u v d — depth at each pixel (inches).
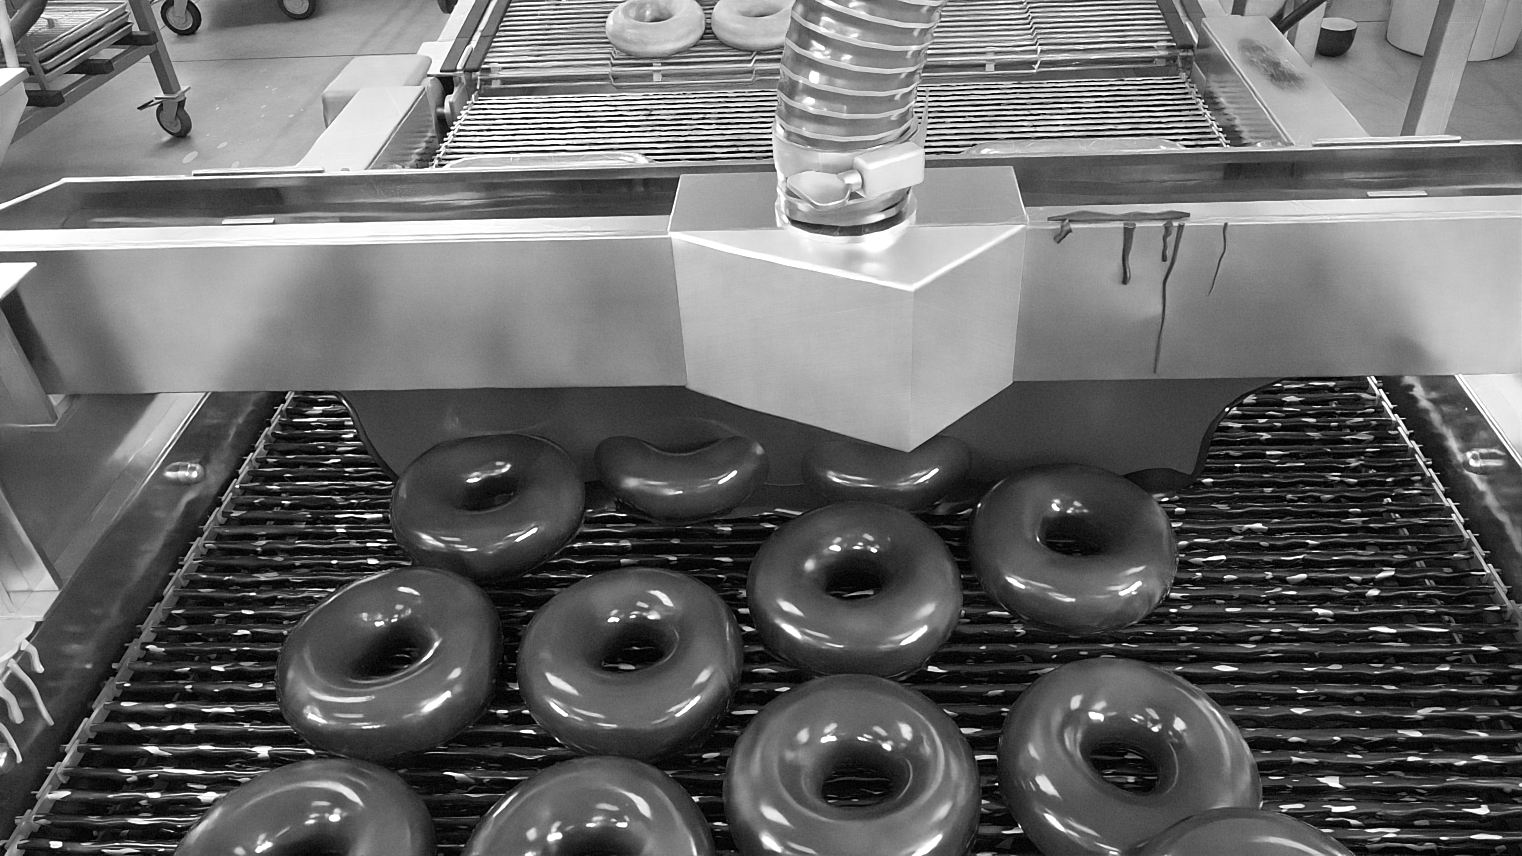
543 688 18.01
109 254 17.45
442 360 18.36
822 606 18.95
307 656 18.61
